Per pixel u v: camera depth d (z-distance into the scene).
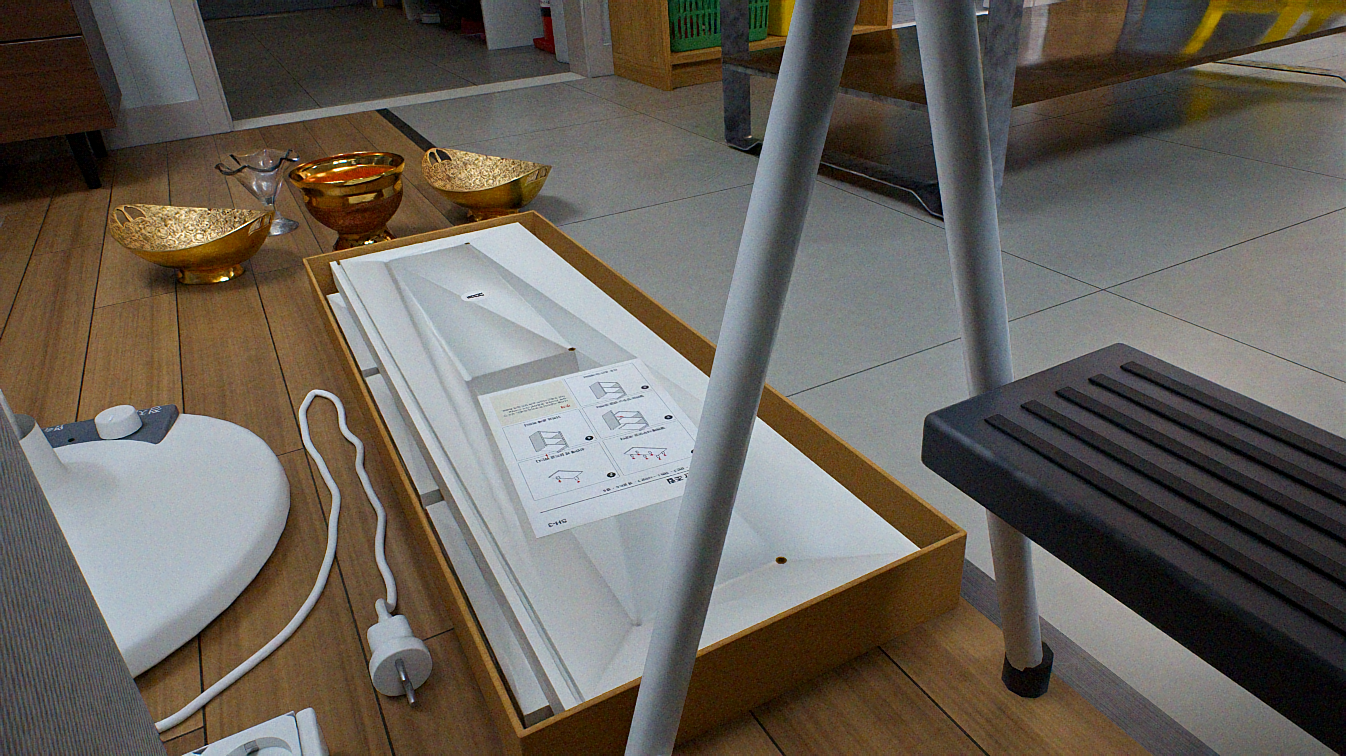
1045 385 0.377
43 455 0.619
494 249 1.079
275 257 1.253
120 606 0.567
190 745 0.517
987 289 0.357
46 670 0.165
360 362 0.897
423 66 2.698
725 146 1.659
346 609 0.611
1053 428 0.348
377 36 3.409
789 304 1.016
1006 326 0.373
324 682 0.554
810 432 0.686
